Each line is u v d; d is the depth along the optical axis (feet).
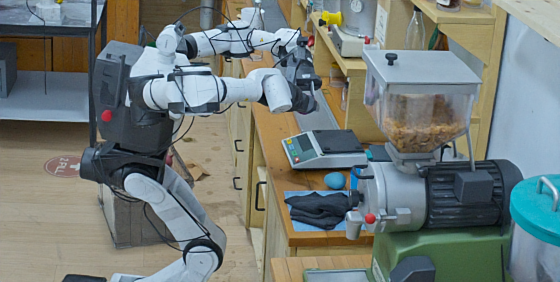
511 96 7.622
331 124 10.709
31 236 11.574
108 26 17.241
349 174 9.314
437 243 6.171
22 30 13.565
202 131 16.318
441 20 7.558
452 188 6.210
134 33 17.414
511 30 7.689
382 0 9.478
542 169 6.897
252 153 11.848
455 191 6.175
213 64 19.411
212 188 13.946
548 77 6.885
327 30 11.534
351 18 10.408
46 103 14.896
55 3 13.985
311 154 9.321
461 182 6.061
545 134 6.883
